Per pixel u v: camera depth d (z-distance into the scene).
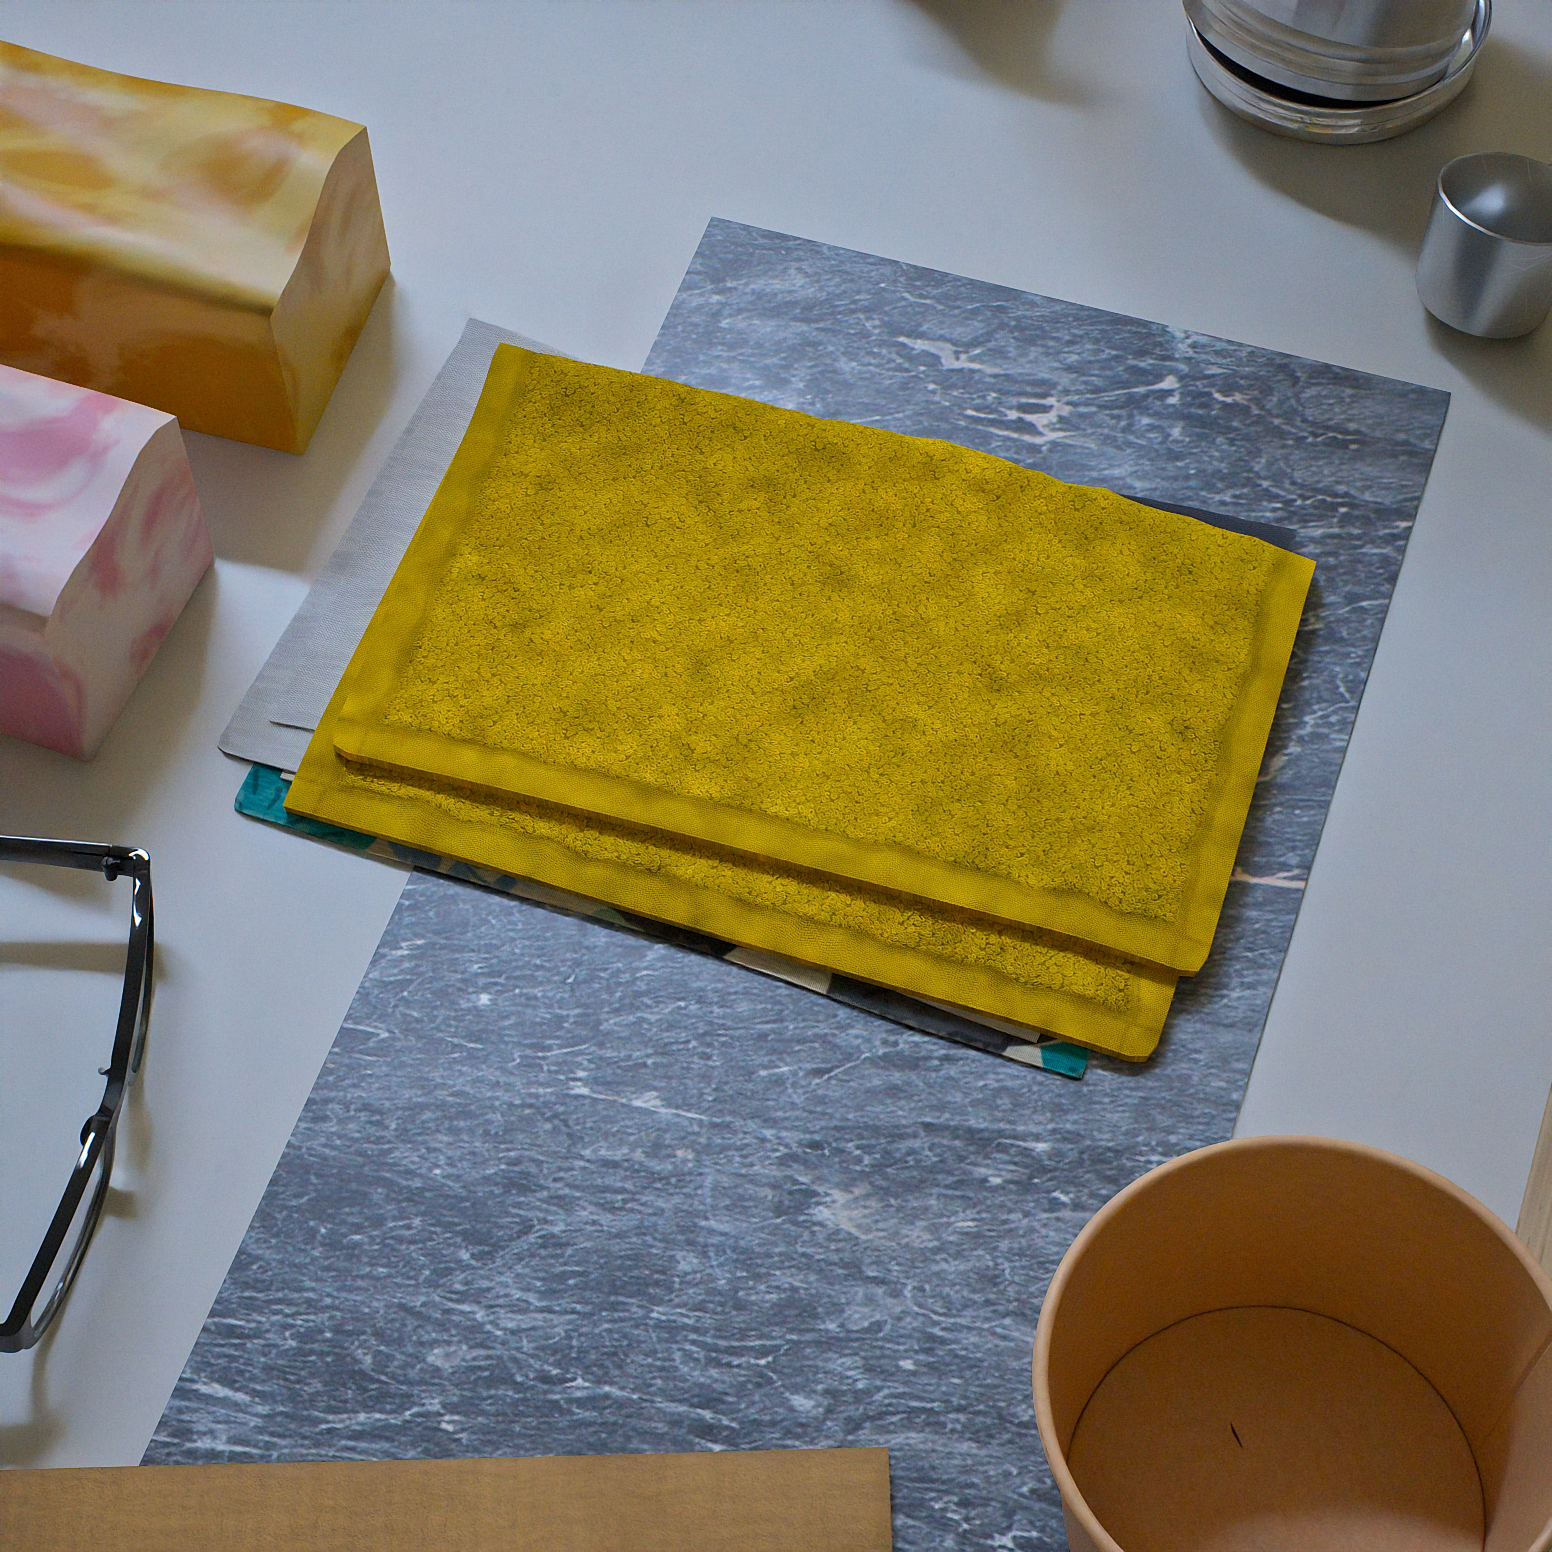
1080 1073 0.832
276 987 0.853
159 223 0.909
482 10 1.034
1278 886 0.860
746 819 0.859
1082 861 0.849
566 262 0.979
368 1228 0.816
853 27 1.026
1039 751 0.867
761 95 1.012
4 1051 0.845
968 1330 0.798
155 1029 0.847
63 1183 0.825
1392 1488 0.768
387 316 0.970
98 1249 0.815
